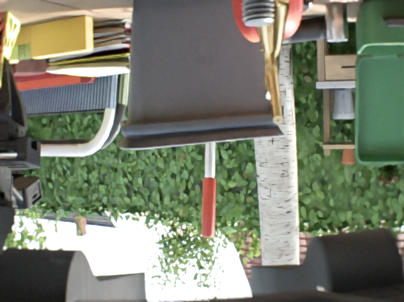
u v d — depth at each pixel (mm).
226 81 502
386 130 759
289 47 2599
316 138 3103
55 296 84
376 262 85
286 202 2579
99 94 930
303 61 3061
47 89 998
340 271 85
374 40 533
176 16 488
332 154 3067
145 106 481
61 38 587
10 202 523
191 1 491
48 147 956
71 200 3964
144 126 471
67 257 89
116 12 582
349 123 3002
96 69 659
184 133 484
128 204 3756
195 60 494
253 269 153
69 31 582
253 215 3300
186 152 3442
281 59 2549
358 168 3000
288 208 2583
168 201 3561
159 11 484
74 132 3911
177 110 489
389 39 526
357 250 87
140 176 3678
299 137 3137
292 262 2605
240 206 3311
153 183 3609
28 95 1020
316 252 92
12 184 547
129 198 3747
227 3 499
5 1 443
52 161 4017
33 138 4132
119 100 922
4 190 527
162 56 486
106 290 110
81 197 3907
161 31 486
